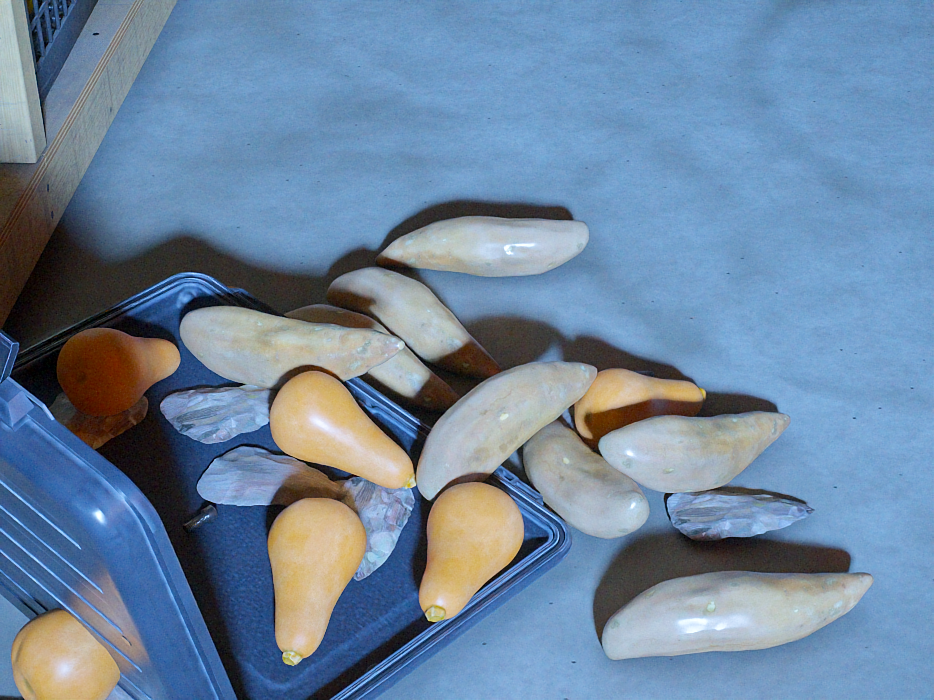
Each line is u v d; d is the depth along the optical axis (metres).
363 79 2.216
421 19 2.354
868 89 2.150
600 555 1.482
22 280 1.801
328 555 1.375
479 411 1.477
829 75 2.184
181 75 2.241
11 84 1.797
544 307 1.787
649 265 1.844
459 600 1.369
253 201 1.978
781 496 1.536
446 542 1.394
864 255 1.847
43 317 1.801
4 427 1.063
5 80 1.795
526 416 1.492
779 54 2.235
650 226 1.907
